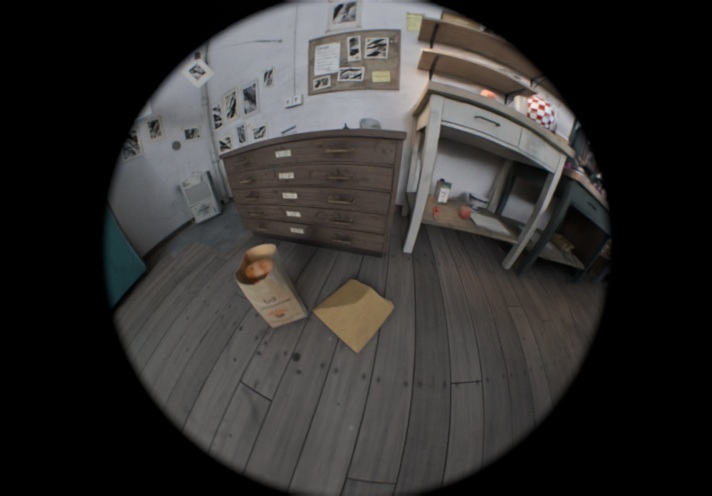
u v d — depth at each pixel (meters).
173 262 0.686
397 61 0.554
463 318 0.518
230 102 0.844
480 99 0.290
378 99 0.790
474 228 0.704
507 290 0.604
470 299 0.590
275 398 0.288
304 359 0.409
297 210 0.707
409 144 0.961
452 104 0.365
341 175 0.556
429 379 0.350
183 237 0.966
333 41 0.488
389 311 0.549
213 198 1.162
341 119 0.939
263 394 0.289
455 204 0.991
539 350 0.297
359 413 0.281
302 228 0.772
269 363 0.377
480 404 0.237
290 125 1.016
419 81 0.630
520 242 0.614
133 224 0.476
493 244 0.967
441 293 0.636
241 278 0.321
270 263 0.366
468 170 0.940
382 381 0.361
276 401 0.281
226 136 1.111
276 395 0.297
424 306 0.583
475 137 0.466
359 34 0.432
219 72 0.572
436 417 0.245
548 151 0.280
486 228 0.712
